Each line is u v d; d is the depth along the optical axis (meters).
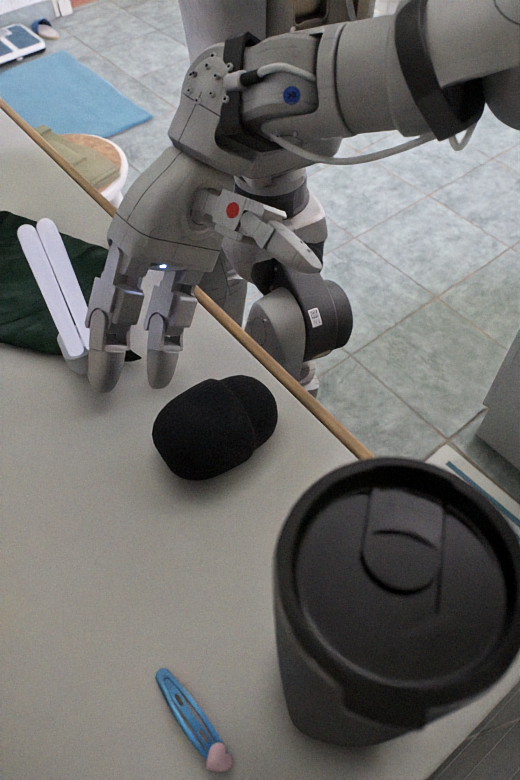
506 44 0.265
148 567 0.391
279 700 0.342
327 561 0.186
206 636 0.364
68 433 0.454
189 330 0.513
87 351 0.447
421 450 1.369
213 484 0.425
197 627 0.367
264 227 0.354
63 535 0.406
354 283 1.697
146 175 0.377
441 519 0.195
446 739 0.327
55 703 0.344
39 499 0.422
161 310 0.444
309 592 0.180
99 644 0.363
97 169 1.258
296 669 0.193
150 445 0.446
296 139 0.353
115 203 1.372
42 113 2.292
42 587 0.385
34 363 0.497
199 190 0.381
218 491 0.422
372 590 0.183
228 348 0.500
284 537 0.186
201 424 0.393
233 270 0.890
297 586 0.181
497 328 1.582
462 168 2.012
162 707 0.341
